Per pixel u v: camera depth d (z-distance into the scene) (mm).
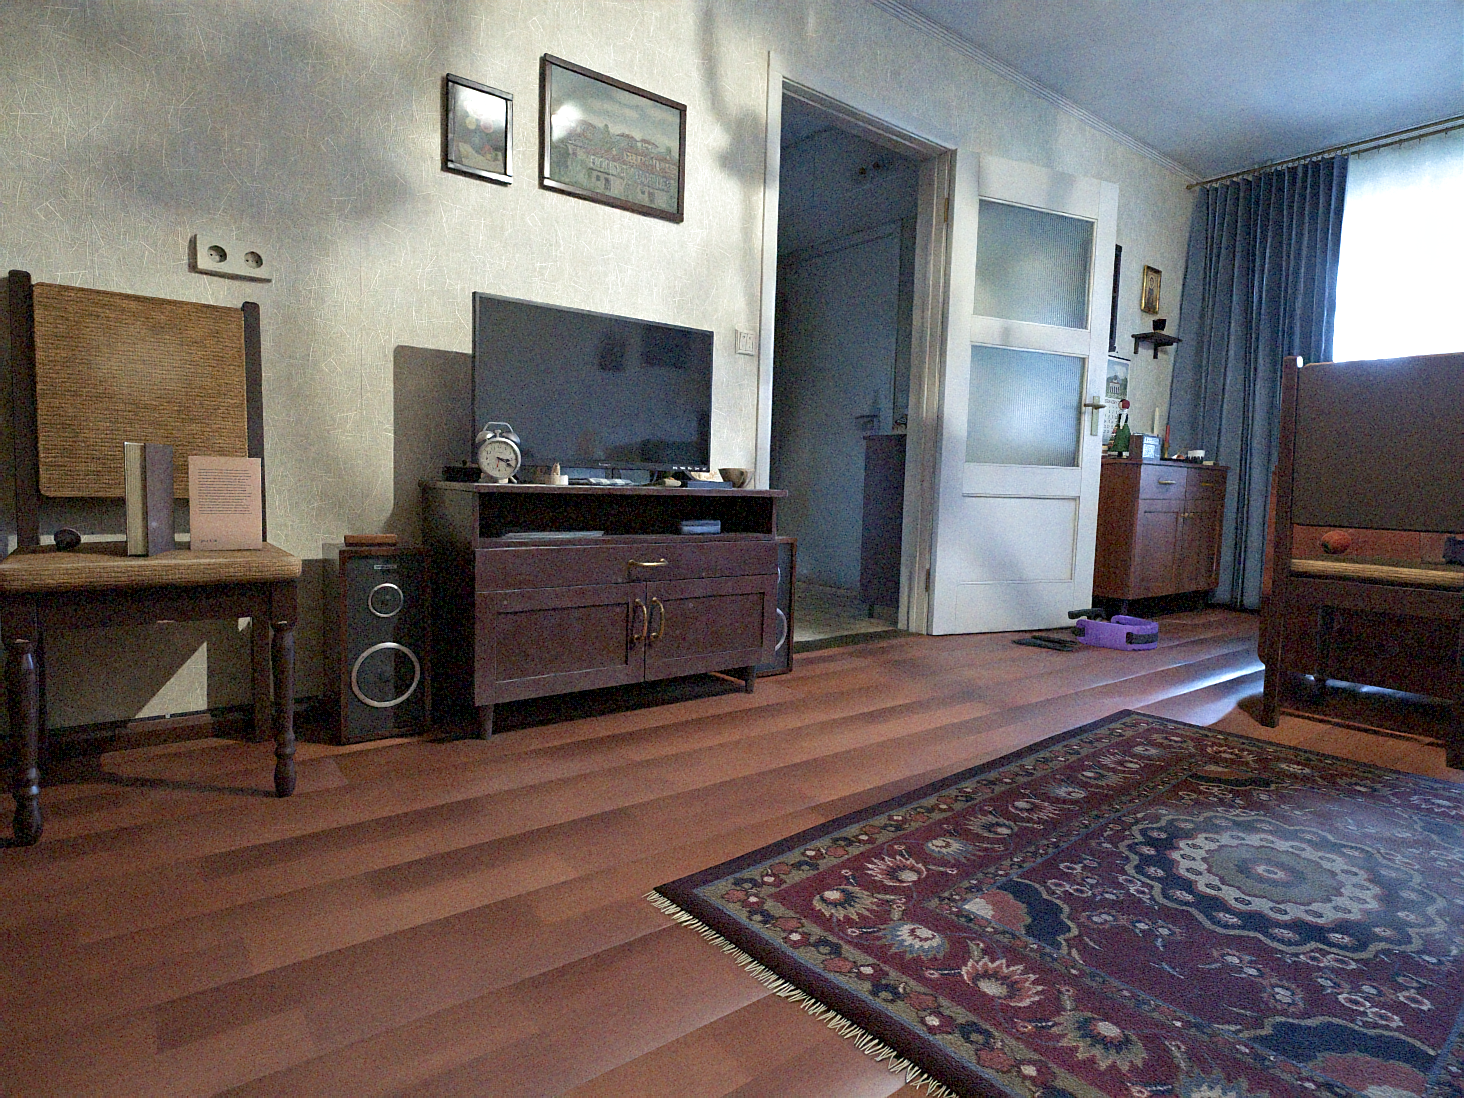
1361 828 1561
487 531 2070
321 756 1804
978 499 3508
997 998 1007
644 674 2154
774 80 2754
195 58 1791
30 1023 922
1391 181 4069
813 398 5013
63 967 1026
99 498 1752
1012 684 2663
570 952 1091
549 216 2320
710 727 2102
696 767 1806
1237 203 4376
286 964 1046
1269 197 4246
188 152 1797
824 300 4914
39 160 1649
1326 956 1121
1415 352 4084
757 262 2791
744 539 2346
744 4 2670
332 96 1960
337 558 1848
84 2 1671
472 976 1032
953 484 3433
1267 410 4259
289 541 1983
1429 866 1407
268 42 1872
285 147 1910
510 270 2264
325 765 1750
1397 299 3923
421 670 1979
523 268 2286
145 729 1826
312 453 1998
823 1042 930
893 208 4253
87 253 1707
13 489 1666
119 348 1691
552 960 1072
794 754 1913
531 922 1161
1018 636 3535
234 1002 969
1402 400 1975
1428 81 3532
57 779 1629
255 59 1859
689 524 2276
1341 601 2119
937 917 1192
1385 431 2007
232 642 1927
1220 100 3758
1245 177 4544
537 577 1941
